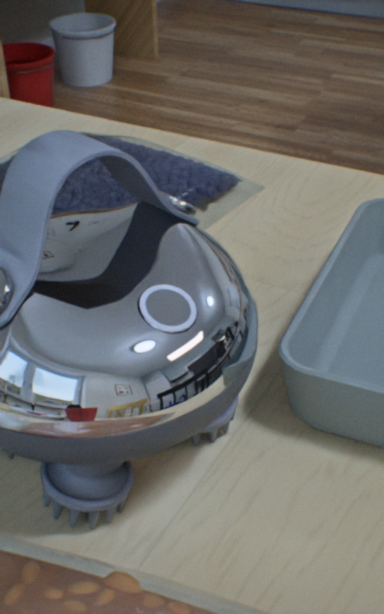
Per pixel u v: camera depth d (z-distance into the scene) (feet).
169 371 0.946
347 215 1.773
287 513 1.105
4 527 1.096
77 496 1.050
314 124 8.329
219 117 8.537
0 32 9.457
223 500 1.126
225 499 1.127
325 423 1.198
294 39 10.570
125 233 1.079
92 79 9.318
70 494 1.051
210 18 11.410
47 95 8.472
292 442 1.214
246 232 1.723
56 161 0.934
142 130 2.173
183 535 1.079
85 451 0.955
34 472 1.176
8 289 0.943
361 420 1.162
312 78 9.404
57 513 1.069
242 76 9.514
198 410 0.982
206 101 8.909
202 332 0.980
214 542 1.068
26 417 0.937
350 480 1.151
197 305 0.997
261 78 9.446
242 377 1.040
